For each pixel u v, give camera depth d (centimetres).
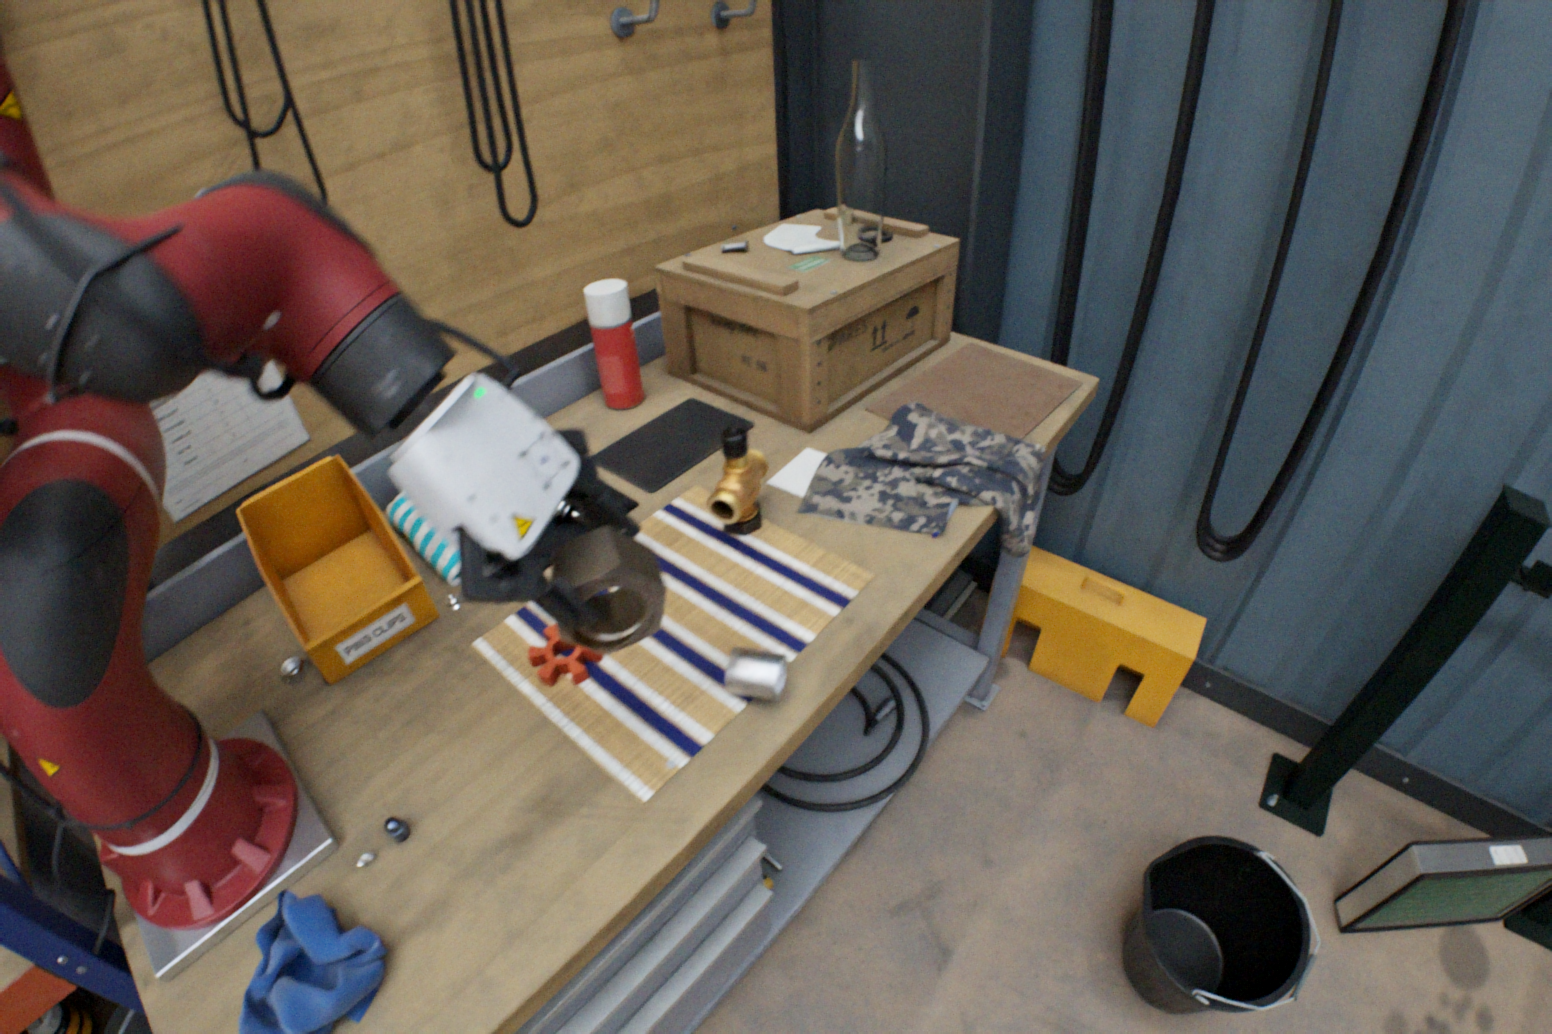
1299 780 131.7
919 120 124.1
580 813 56.5
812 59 129.6
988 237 127.1
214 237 25.5
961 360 118.7
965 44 109.6
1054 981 114.0
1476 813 119.1
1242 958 105.0
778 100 156.5
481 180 85.2
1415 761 127.4
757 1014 113.3
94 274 19.5
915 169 130.9
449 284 88.3
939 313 118.8
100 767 35.0
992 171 117.8
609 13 87.5
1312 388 112.4
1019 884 130.9
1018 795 147.4
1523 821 110.2
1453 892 97.5
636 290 116.0
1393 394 101.7
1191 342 125.1
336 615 74.9
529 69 82.7
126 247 21.1
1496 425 89.9
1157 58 100.3
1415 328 93.7
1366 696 114.0
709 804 57.2
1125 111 109.5
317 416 80.0
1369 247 93.1
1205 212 110.1
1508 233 75.1
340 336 33.6
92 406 39.7
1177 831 135.8
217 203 26.9
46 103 41.2
